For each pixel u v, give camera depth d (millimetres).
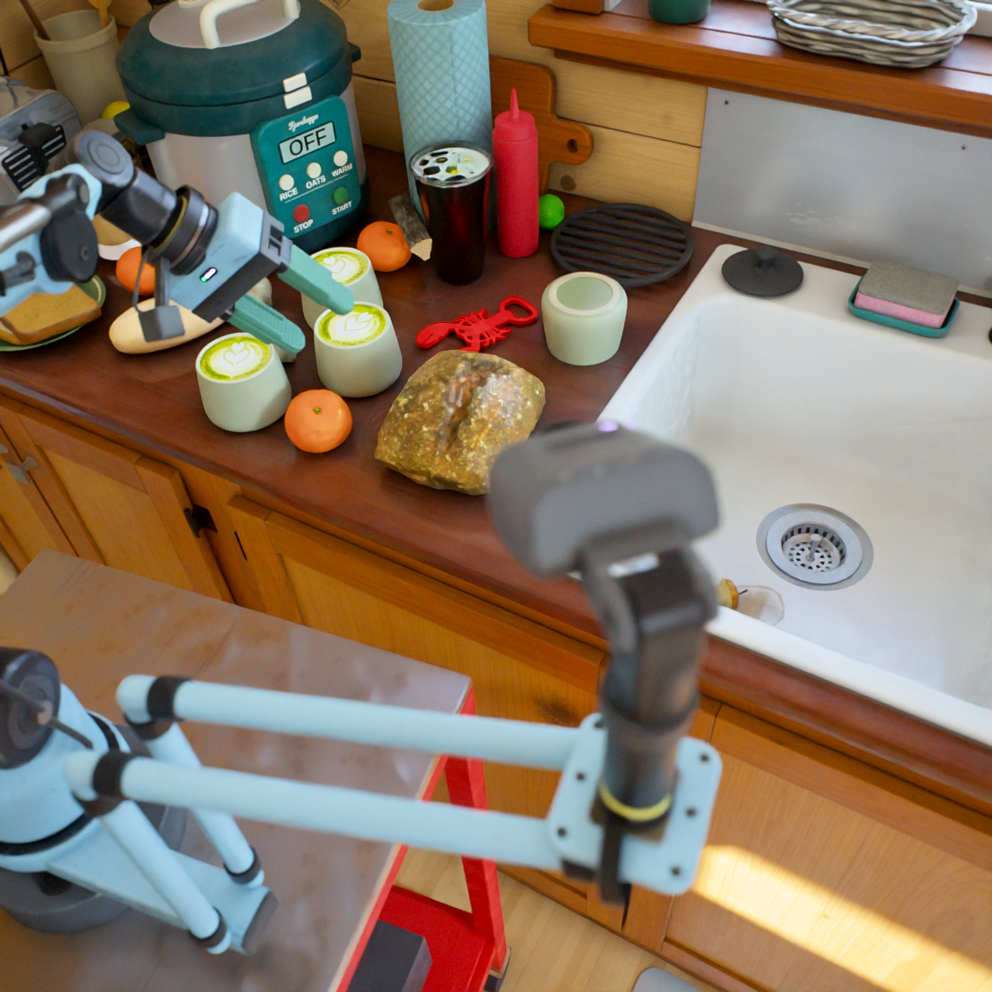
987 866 853
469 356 964
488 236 1261
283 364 1105
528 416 952
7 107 1180
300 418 974
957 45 1019
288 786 426
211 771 440
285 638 914
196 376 1099
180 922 661
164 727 503
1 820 655
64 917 716
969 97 950
